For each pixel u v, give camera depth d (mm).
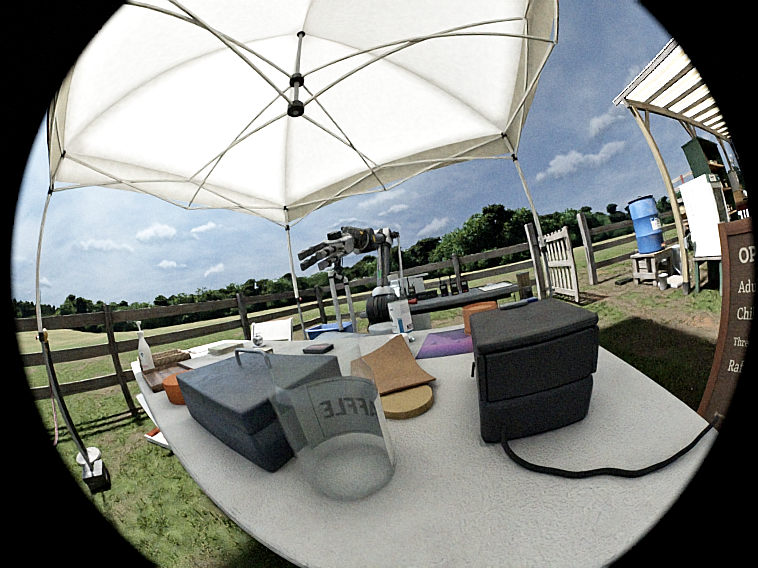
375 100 1419
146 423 764
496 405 161
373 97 1395
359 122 1592
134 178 750
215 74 726
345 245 617
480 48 748
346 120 1567
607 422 97
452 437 193
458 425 213
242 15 391
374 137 1744
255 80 986
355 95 1369
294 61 1065
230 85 881
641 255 1644
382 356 486
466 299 1408
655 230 1324
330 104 1426
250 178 1785
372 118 1566
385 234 1225
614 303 1730
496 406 160
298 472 157
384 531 80
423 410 261
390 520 92
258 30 606
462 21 572
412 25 699
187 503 270
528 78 786
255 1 329
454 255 4009
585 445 92
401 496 120
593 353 128
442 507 98
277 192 2238
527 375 151
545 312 188
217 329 2547
